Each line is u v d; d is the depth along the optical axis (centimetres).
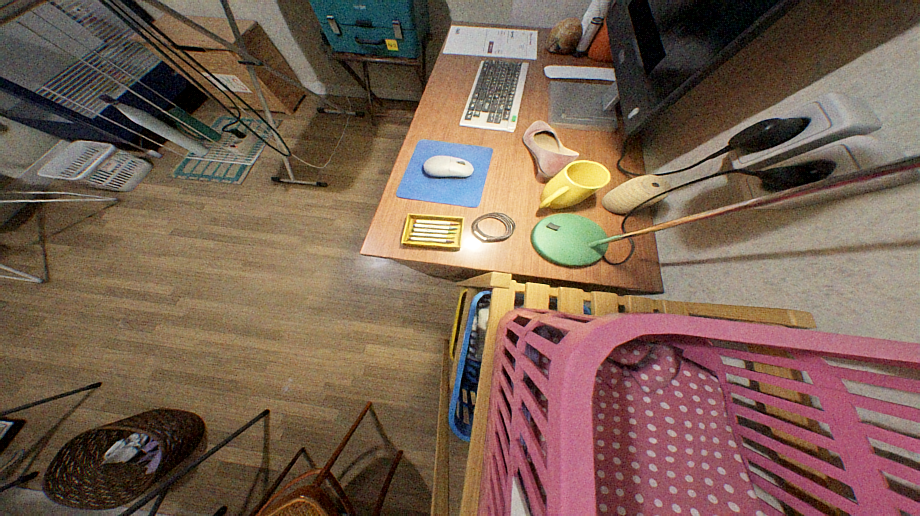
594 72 48.4
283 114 146.9
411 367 90.7
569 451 6.7
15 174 115.1
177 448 72.9
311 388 87.7
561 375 7.9
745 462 17.1
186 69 120.5
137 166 129.0
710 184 29.3
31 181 119.3
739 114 27.7
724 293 25.3
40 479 76.9
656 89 26.7
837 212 18.8
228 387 87.7
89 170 106.7
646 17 30.6
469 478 20.0
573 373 7.5
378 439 81.7
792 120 20.1
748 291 23.3
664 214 35.0
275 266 106.8
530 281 57.7
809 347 7.9
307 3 103.1
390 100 139.8
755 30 18.1
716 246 27.0
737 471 15.1
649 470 15.4
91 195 119.2
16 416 83.7
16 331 95.1
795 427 15.3
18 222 115.2
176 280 103.9
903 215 16.0
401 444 81.1
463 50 52.4
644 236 34.1
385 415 84.4
